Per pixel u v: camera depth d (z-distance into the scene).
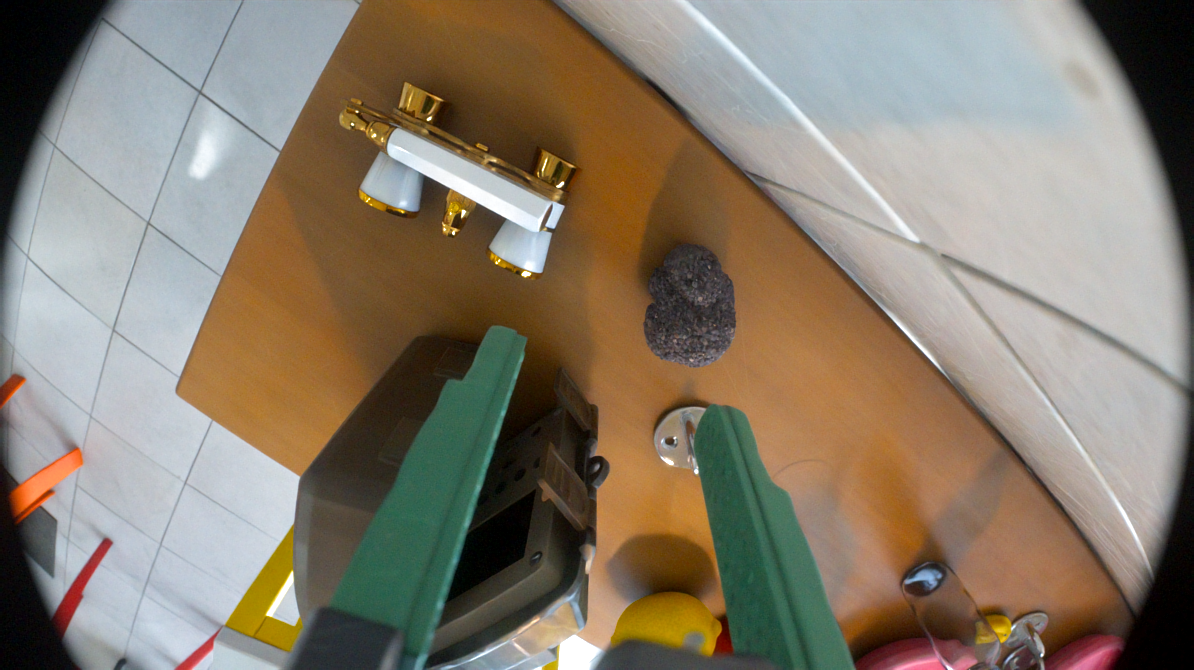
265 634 0.393
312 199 0.251
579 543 0.188
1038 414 0.154
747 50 0.092
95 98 0.929
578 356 0.284
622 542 0.340
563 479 0.195
